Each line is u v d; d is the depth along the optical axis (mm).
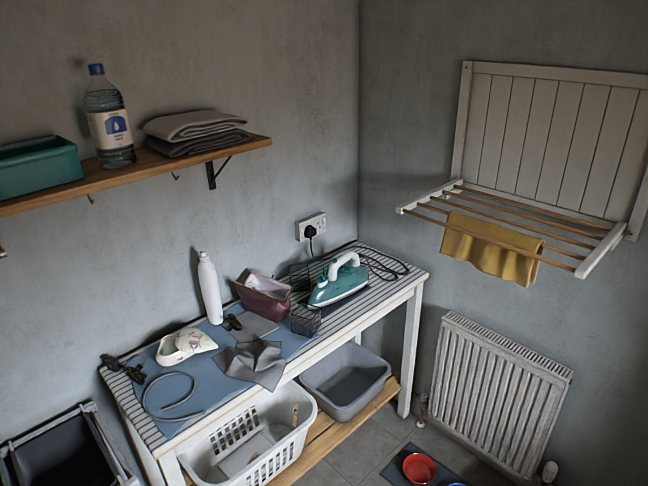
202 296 1438
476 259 1204
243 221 1538
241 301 1546
